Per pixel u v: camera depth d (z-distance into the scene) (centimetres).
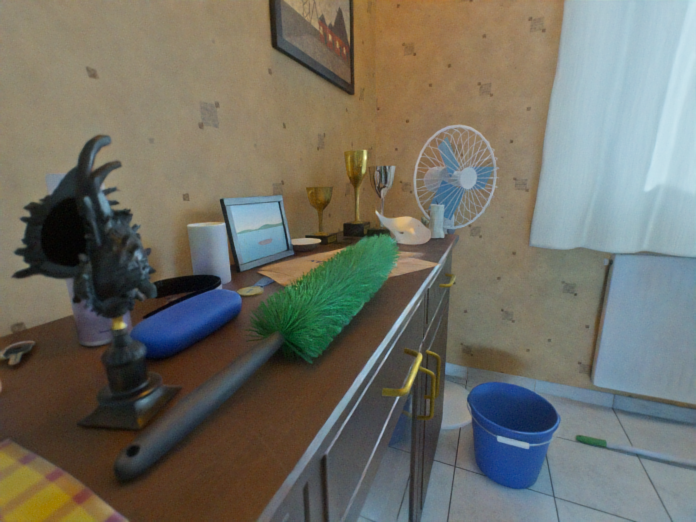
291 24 95.2
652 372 138.9
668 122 115.3
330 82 121.7
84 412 27.7
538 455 109.4
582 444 133.6
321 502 30.1
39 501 19.6
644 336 136.7
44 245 23.9
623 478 118.0
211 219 75.2
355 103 145.0
